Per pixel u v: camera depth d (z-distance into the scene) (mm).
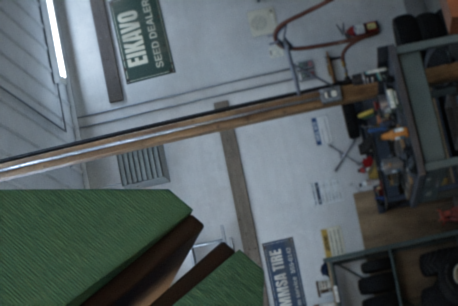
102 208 112
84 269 105
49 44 10486
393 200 9366
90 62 10918
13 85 9093
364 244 10002
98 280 105
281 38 10401
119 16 10874
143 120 10714
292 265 10182
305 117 10272
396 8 10104
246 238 10293
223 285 110
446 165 4935
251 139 10400
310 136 10243
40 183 9286
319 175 10187
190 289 111
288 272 10187
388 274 9469
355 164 10099
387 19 10121
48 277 103
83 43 10957
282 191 10274
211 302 108
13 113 8937
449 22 5670
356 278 10004
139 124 10721
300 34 10352
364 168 9726
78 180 10618
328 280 9692
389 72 5325
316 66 10282
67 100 10879
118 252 108
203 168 10506
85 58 10937
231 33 10544
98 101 10858
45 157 6647
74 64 10963
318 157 10204
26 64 9652
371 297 9948
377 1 10162
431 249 9817
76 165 10668
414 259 9855
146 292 117
